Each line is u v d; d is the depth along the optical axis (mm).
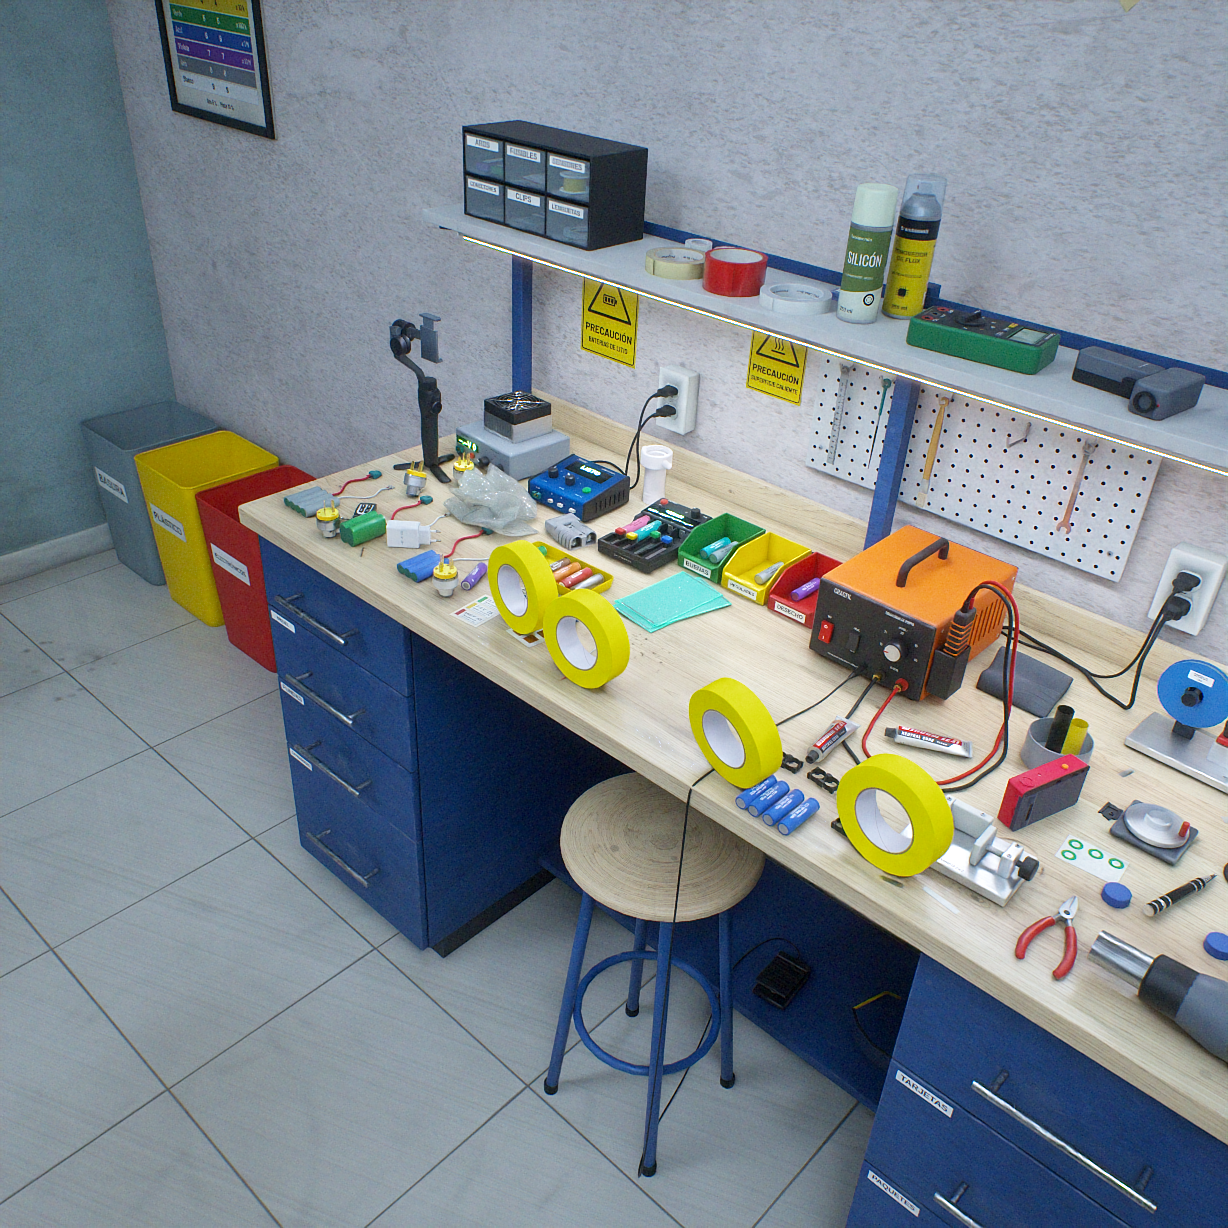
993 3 1516
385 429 2869
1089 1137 1220
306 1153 1938
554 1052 1998
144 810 2628
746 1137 2004
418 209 2466
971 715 1576
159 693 3007
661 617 1741
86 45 3022
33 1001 2173
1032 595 1755
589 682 1567
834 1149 1993
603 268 1786
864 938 2247
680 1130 2008
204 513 2977
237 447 3342
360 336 2792
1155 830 1362
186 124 2972
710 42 1826
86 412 3411
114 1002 2179
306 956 2292
